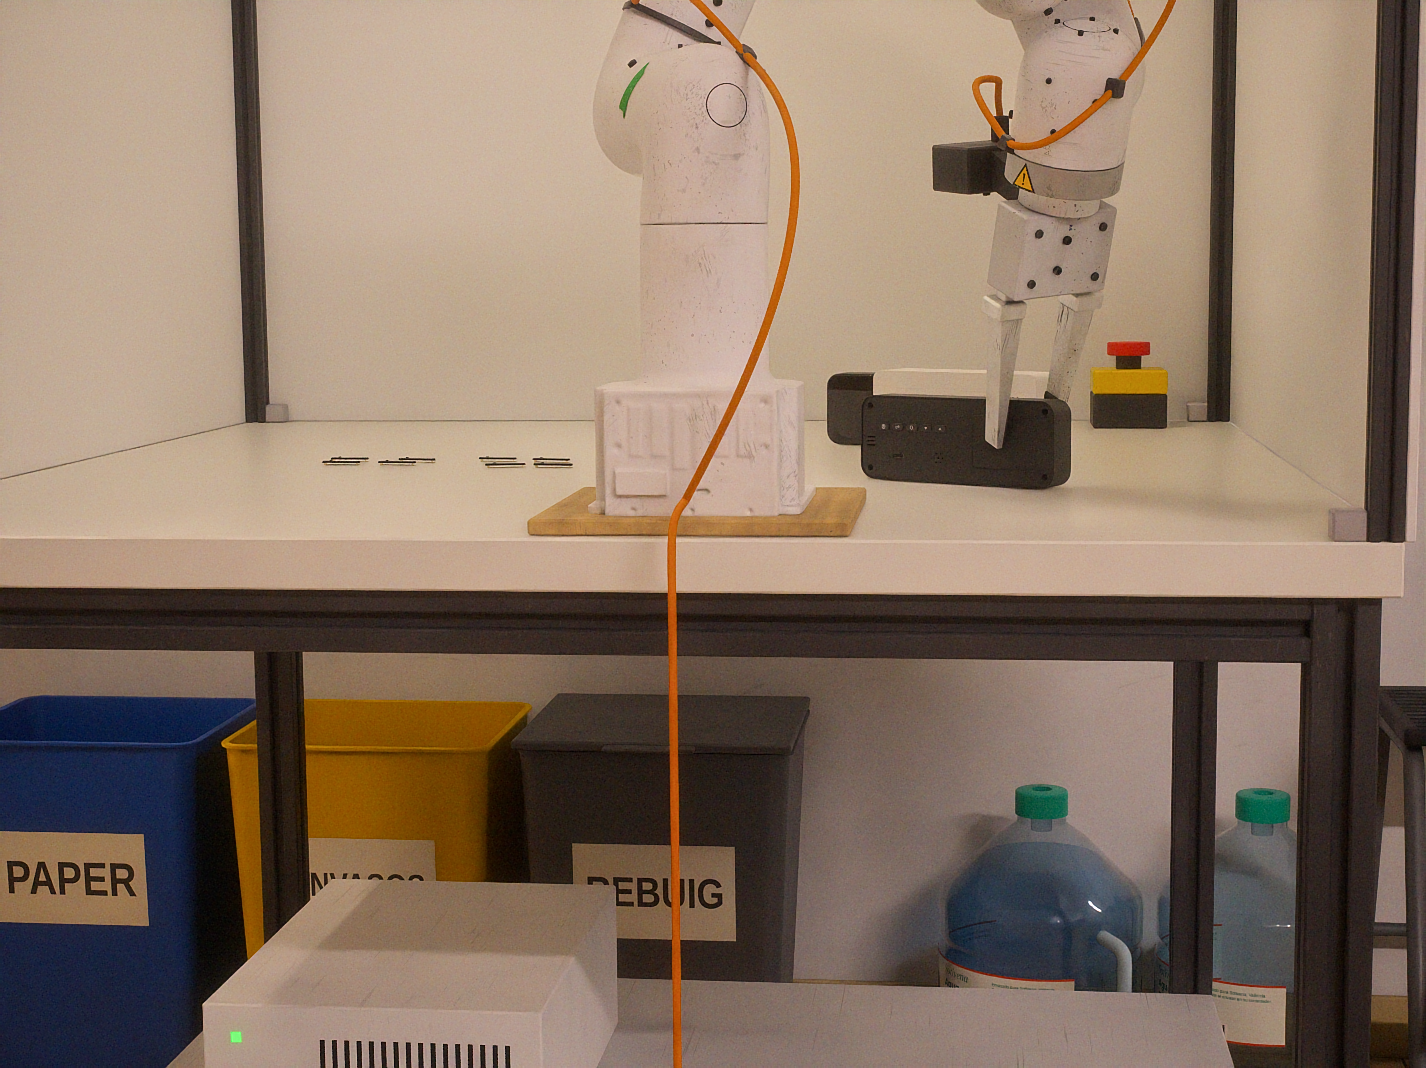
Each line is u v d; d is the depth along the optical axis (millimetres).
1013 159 1507
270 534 1374
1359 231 1445
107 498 1591
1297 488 1581
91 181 1911
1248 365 2046
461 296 2292
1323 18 1603
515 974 1887
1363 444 1426
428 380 2306
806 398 2263
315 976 1887
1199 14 2175
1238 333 2127
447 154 2276
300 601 1374
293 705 2314
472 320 2293
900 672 2737
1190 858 2233
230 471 1785
